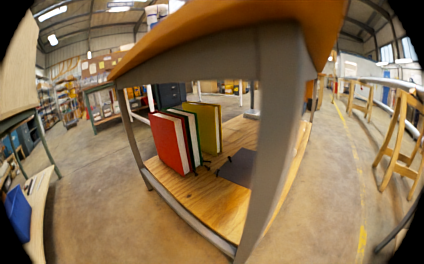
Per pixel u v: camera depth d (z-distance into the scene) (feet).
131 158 4.262
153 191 2.935
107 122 8.835
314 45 0.451
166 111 2.510
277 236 1.723
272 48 0.316
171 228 2.068
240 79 0.448
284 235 1.702
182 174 2.311
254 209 0.595
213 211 1.659
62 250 0.765
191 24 0.334
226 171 2.391
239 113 7.912
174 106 10.842
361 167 2.467
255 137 3.489
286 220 1.970
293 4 0.164
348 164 2.804
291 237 1.624
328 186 2.386
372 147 3.077
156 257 1.497
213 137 2.711
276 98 0.368
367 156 2.763
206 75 0.543
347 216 1.468
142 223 2.106
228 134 3.766
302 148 2.783
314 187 2.502
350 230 1.156
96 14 11.979
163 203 2.618
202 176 2.327
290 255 1.323
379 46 6.414
